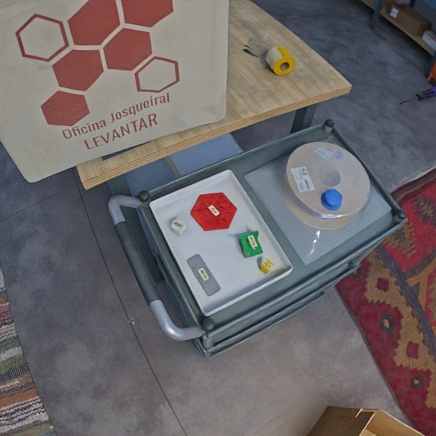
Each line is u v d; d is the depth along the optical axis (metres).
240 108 0.738
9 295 1.417
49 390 1.224
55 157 0.461
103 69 0.364
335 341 1.351
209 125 0.712
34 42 0.296
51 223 1.602
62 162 0.480
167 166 1.482
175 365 1.308
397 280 1.469
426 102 2.111
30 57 0.309
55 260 1.511
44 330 1.351
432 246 1.553
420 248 1.549
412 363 1.276
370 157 1.823
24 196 1.675
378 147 1.862
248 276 0.692
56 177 1.731
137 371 1.291
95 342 1.341
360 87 2.123
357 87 2.120
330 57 2.277
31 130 0.397
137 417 1.197
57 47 0.309
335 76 0.811
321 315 1.408
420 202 1.678
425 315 1.381
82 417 1.180
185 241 0.727
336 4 2.777
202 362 1.316
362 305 1.418
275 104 0.748
